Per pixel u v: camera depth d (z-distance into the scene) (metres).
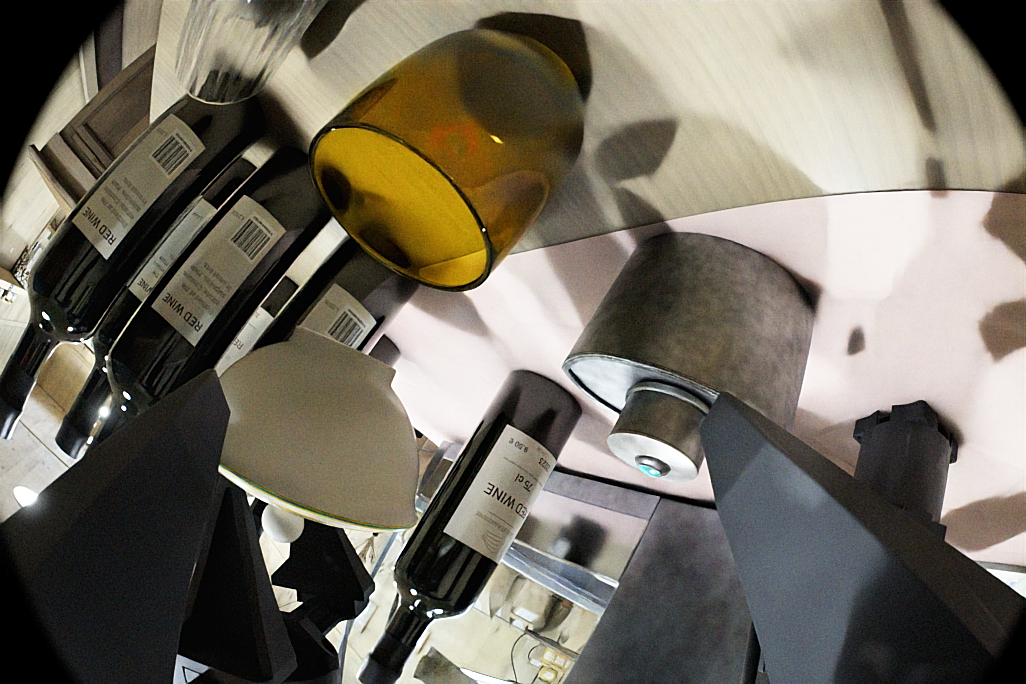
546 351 0.383
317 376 0.176
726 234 0.199
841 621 0.050
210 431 0.065
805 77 0.121
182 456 0.055
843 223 0.158
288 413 0.162
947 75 0.084
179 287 0.256
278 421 0.160
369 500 0.174
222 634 0.156
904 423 0.205
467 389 0.559
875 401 0.225
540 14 0.150
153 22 1.223
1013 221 0.101
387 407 0.193
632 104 0.169
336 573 0.252
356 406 0.179
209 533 0.163
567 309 0.318
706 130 0.162
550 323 0.344
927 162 0.114
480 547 0.366
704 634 0.380
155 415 0.052
